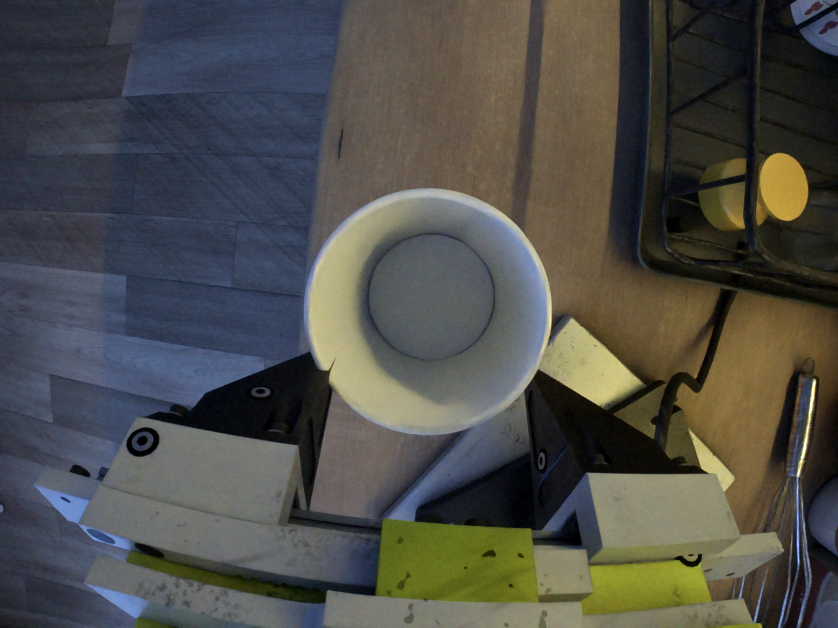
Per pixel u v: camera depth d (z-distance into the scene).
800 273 0.178
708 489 0.100
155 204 1.186
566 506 0.109
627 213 0.295
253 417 0.108
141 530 0.074
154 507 0.078
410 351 0.210
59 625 1.414
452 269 0.205
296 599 0.078
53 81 1.134
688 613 0.074
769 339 0.304
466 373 0.180
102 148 1.164
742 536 0.099
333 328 0.156
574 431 0.124
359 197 0.297
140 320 1.231
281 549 0.077
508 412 0.300
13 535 1.362
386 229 0.166
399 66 0.285
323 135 0.293
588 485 0.099
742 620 0.072
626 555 0.090
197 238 1.198
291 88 1.140
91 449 1.295
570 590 0.077
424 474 0.315
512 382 0.142
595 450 0.118
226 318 1.225
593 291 0.302
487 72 0.284
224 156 1.166
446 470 0.306
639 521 0.092
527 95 0.286
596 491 0.098
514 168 0.293
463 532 0.076
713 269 0.270
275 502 0.086
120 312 1.230
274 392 0.121
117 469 0.084
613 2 0.274
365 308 0.203
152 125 1.155
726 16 0.236
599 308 0.304
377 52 0.284
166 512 0.078
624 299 0.303
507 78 0.284
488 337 0.197
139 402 1.266
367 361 0.174
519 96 0.286
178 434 0.094
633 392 0.297
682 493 0.098
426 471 0.316
